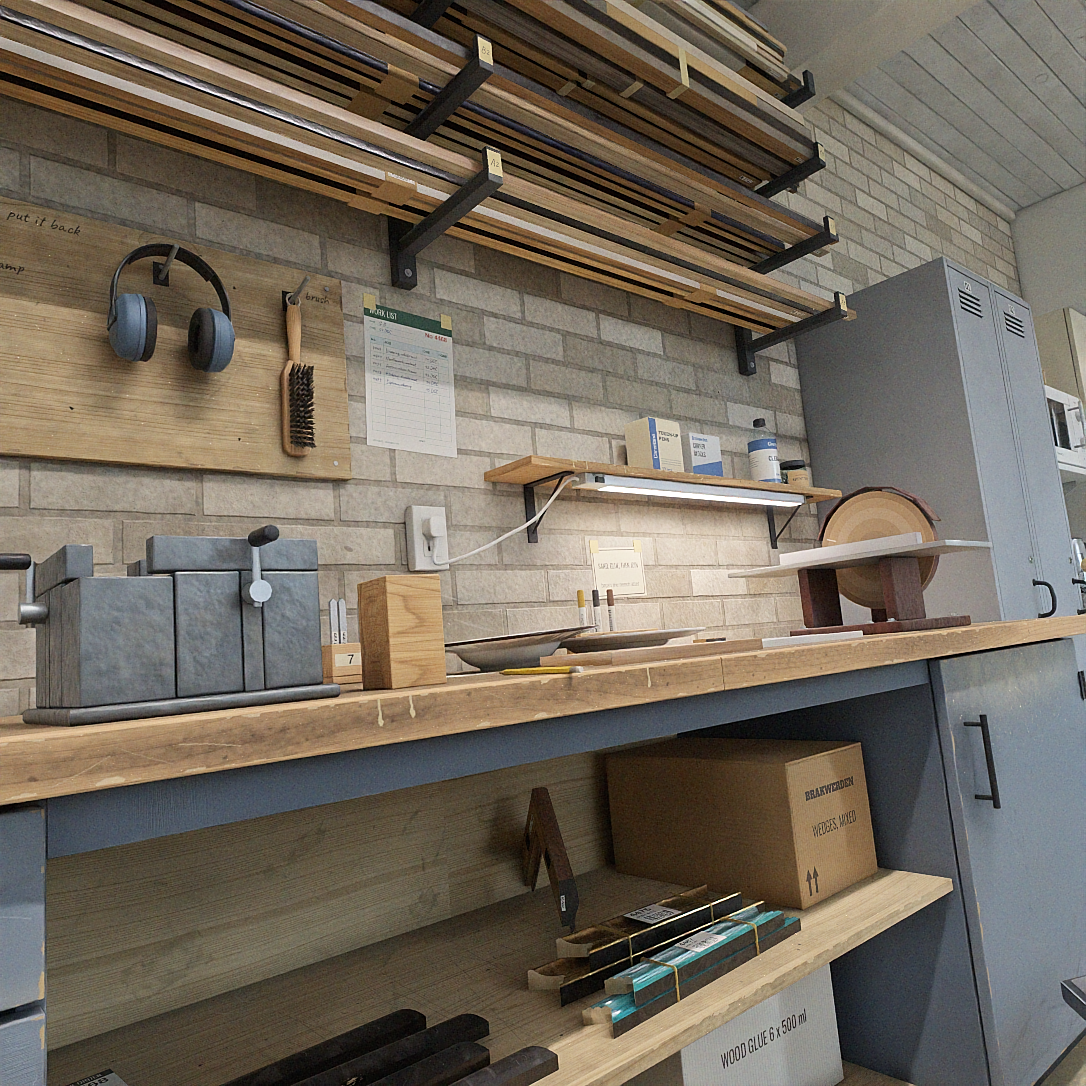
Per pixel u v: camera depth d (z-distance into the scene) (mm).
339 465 1375
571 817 1560
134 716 592
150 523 1184
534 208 1464
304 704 622
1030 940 1413
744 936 1074
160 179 1275
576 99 1772
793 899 1257
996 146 3307
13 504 1078
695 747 1548
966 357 2092
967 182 3515
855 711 1470
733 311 1986
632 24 1666
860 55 2307
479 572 1550
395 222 1518
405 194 1368
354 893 1261
